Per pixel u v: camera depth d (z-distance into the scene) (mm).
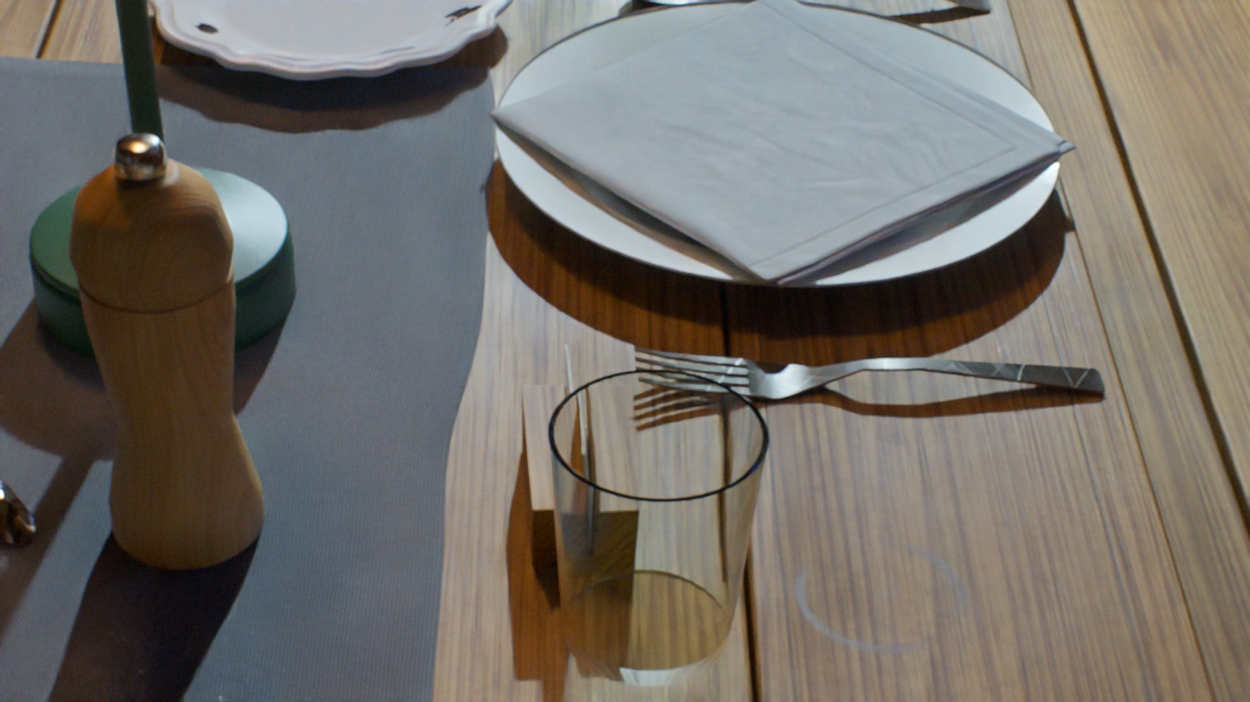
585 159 1106
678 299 1061
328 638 878
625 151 1116
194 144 1149
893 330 1048
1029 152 1127
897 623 897
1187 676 879
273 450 964
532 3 1277
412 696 855
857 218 1077
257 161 1139
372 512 935
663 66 1182
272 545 918
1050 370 1019
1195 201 1663
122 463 884
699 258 1057
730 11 1238
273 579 902
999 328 1052
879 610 902
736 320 1050
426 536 925
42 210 1098
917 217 1079
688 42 1202
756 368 1017
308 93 1191
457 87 1201
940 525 943
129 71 962
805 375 1013
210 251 816
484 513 939
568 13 1270
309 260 1074
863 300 1066
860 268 1054
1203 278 1587
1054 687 872
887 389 1013
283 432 974
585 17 1267
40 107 1171
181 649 871
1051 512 952
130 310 819
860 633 892
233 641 875
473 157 1148
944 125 1145
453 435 978
